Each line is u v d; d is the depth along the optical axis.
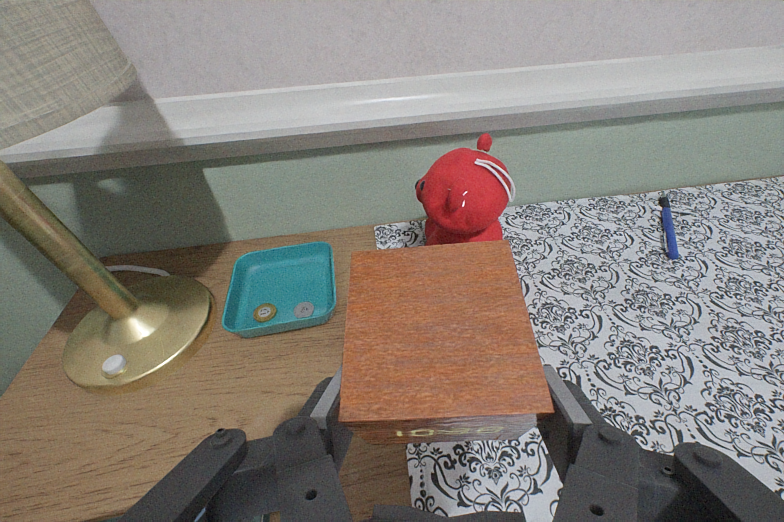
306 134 0.337
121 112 0.315
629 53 0.354
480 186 0.263
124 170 0.360
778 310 0.334
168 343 0.310
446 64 0.335
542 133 0.404
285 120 0.328
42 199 0.369
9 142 0.147
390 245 0.422
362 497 0.237
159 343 0.309
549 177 0.451
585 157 0.437
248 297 0.367
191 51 0.296
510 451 0.254
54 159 0.319
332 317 0.348
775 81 0.373
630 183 0.480
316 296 0.365
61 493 0.245
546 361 0.304
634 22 0.333
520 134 0.400
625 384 0.287
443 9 0.302
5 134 0.146
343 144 0.367
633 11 0.326
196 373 0.309
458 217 0.270
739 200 0.462
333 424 0.104
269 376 0.304
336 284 0.380
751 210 0.446
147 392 0.298
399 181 0.421
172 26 0.282
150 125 0.320
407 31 0.310
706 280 0.365
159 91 0.314
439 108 0.341
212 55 0.301
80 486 0.248
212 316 0.345
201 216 0.414
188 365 0.315
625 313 0.338
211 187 0.389
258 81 0.320
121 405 0.290
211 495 0.078
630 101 0.364
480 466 0.248
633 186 0.485
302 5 0.286
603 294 0.356
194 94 0.320
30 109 0.152
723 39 0.358
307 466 0.074
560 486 0.237
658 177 0.480
